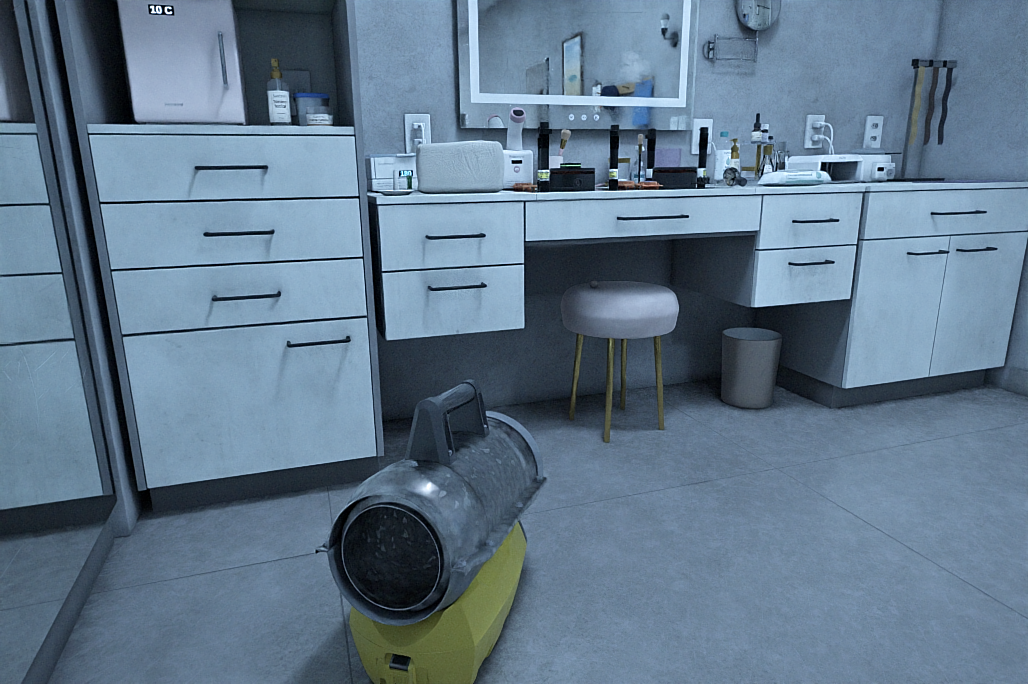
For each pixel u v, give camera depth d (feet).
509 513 3.644
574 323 6.421
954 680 3.462
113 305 4.685
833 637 3.791
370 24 6.244
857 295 6.892
